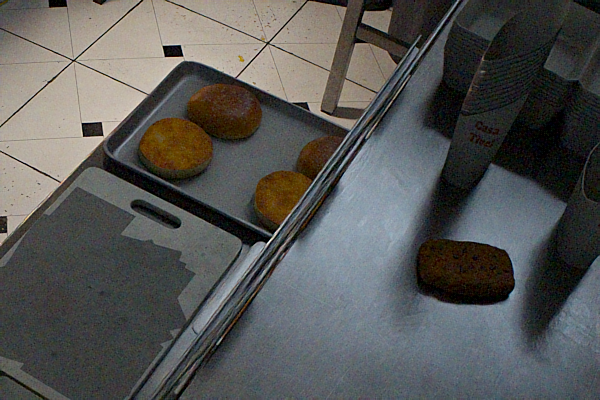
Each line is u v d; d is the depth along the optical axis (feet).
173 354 3.803
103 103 8.761
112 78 8.969
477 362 2.025
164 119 4.456
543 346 2.044
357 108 8.691
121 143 4.485
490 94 2.036
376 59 9.123
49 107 8.744
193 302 3.893
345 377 2.013
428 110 2.505
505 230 2.248
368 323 2.094
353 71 9.010
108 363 3.732
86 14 9.575
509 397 1.970
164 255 4.039
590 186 2.206
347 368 2.027
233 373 2.027
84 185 4.284
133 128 4.536
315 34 9.354
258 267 2.602
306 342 2.069
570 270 2.171
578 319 2.086
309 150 4.297
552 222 2.262
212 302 3.686
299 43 9.266
